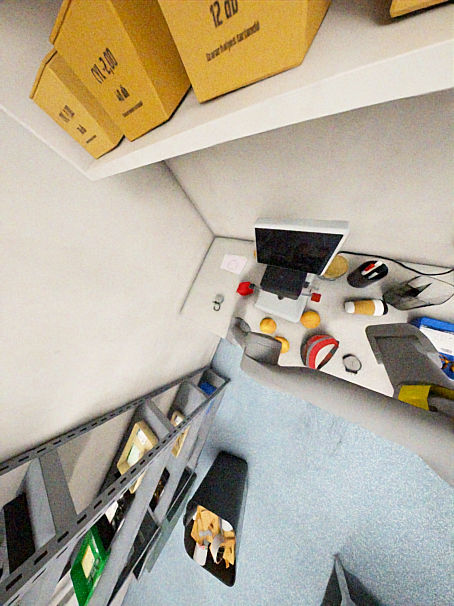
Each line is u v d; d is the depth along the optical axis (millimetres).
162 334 806
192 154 452
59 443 480
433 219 351
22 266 324
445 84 65
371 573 814
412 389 163
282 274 380
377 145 273
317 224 249
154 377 863
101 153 250
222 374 1531
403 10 64
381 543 833
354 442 1005
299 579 920
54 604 715
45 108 200
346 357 486
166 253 659
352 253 576
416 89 70
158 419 728
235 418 1361
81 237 396
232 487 994
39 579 308
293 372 161
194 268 866
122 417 739
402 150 265
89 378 535
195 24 92
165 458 661
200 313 804
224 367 1543
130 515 647
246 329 651
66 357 453
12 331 341
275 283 381
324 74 80
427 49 59
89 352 508
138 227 518
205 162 462
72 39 120
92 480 694
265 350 213
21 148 275
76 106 182
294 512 1025
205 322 774
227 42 94
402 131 244
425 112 216
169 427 707
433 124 223
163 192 555
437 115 213
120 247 489
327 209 448
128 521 642
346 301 543
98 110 194
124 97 151
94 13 101
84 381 523
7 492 420
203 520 858
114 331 563
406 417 114
